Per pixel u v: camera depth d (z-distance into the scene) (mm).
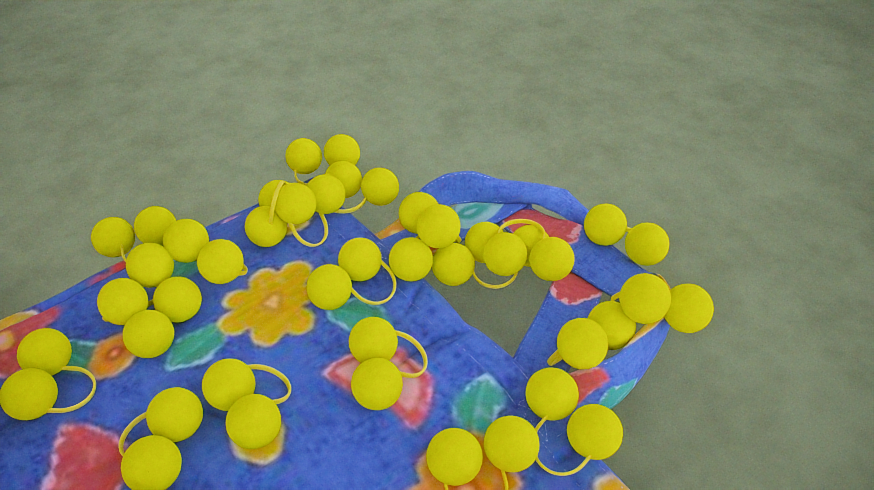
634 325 444
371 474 400
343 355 460
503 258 486
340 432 419
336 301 472
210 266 475
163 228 535
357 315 484
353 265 487
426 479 398
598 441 387
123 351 469
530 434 386
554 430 419
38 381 419
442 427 420
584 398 434
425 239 491
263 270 521
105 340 478
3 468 407
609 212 509
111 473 403
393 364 423
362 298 481
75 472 404
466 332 472
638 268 516
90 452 413
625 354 435
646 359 446
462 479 379
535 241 507
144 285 480
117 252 537
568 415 414
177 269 526
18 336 485
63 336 451
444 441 381
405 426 421
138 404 437
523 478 398
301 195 511
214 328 480
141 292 464
